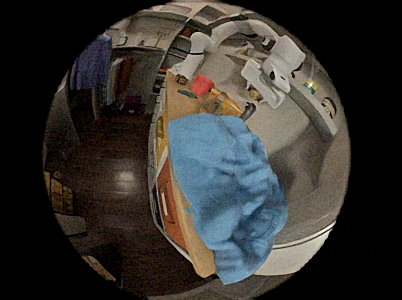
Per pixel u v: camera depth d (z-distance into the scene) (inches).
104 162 29.06
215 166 6.97
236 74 19.99
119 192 27.90
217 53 25.83
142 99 56.62
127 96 42.92
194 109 12.33
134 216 26.46
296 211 5.95
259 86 9.29
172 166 6.43
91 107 32.04
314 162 6.63
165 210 11.07
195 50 14.10
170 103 10.32
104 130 34.54
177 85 15.09
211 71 29.95
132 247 18.04
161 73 38.56
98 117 34.22
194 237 4.36
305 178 7.95
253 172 6.66
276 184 7.75
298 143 9.56
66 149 12.99
